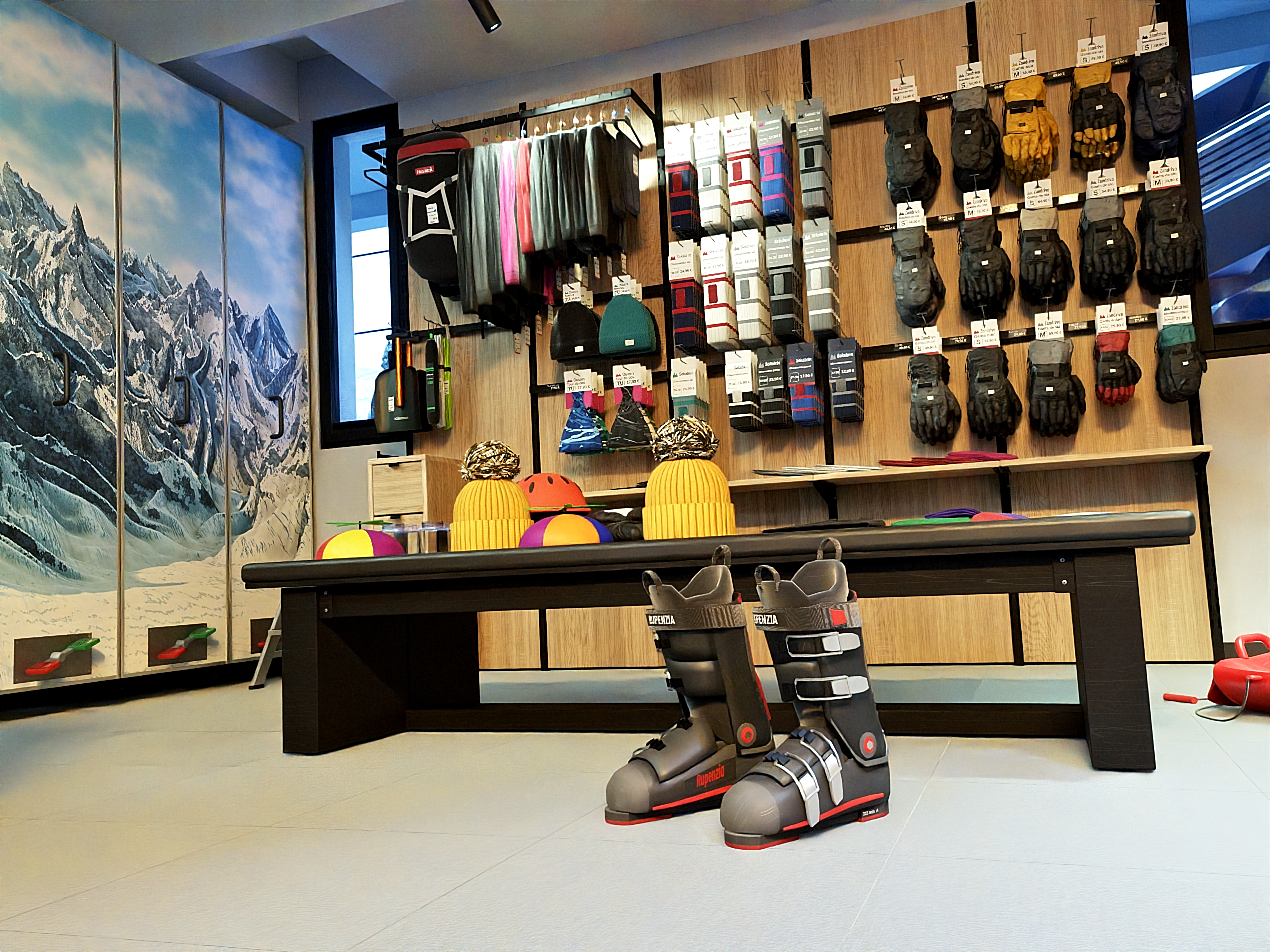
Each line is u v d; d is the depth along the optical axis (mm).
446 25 4380
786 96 4322
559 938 1158
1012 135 3747
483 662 4627
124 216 4111
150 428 4144
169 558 4183
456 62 4689
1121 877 1295
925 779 1913
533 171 4190
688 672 1739
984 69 4057
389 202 5009
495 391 4698
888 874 1340
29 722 3567
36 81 3802
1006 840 1480
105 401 3958
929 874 1334
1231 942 1074
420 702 2899
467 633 3158
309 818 1828
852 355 3916
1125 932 1109
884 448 4089
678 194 4204
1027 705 2386
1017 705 2393
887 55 4190
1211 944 1069
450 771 2211
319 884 1418
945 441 3936
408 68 4726
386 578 2432
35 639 3619
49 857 1658
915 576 2061
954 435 4002
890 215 4142
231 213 4660
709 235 4397
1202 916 1151
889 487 4072
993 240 3759
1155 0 3865
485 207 4197
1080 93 3722
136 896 1412
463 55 4631
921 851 1440
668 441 2306
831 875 1346
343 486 4997
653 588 1758
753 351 4297
